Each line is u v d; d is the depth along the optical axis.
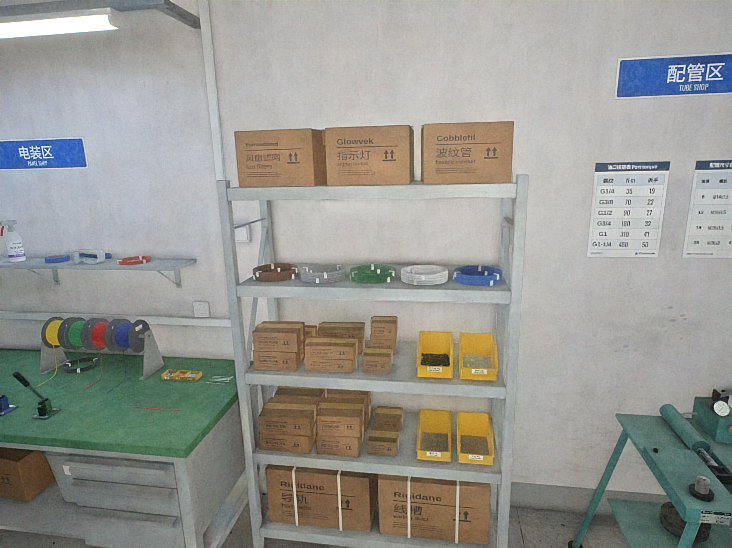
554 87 1.966
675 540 1.808
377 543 2.116
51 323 2.392
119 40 2.220
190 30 2.154
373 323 2.138
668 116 1.923
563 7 1.889
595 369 2.233
